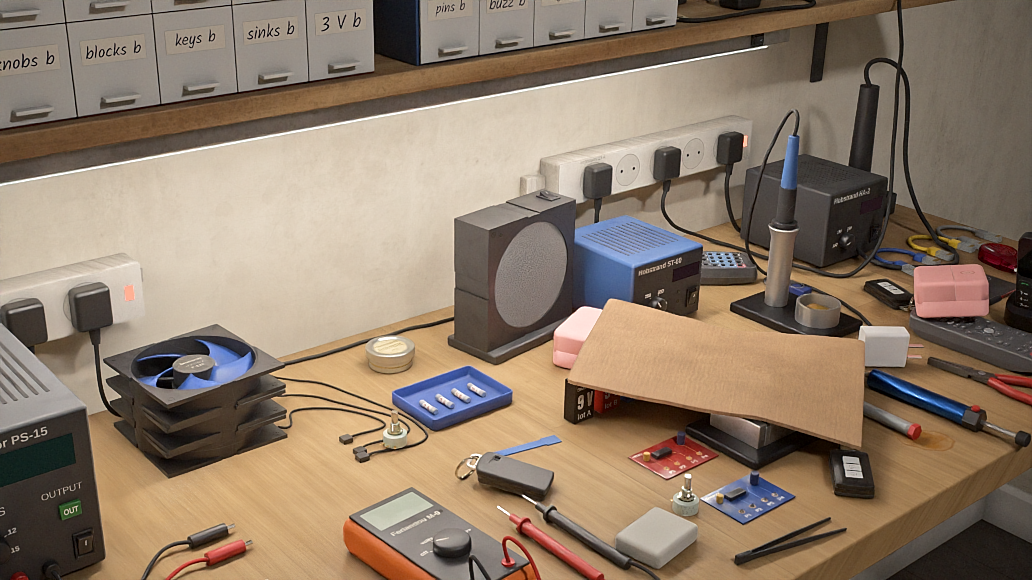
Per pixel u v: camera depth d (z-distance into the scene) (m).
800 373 1.227
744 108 1.706
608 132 1.549
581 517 1.056
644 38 1.267
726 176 1.649
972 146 2.137
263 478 1.103
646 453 1.139
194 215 1.212
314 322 1.347
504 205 1.341
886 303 1.489
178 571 0.964
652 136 1.580
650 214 1.649
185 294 1.234
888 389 1.266
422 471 1.119
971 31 2.019
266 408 1.162
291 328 1.330
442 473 1.117
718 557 1.006
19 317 1.070
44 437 0.909
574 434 1.187
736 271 1.532
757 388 1.184
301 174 1.277
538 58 1.183
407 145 1.353
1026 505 2.530
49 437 0.912
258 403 1.158
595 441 1.175
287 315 1.321
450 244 1.438
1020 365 1.317
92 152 0.938
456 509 1.063
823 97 1.815
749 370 1.220
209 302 1.254
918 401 1.243
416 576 0.931
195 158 1.194
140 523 1.034
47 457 0.915
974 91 2.084
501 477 1.077
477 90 1.160
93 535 0.960
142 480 1.095
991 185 2.224
